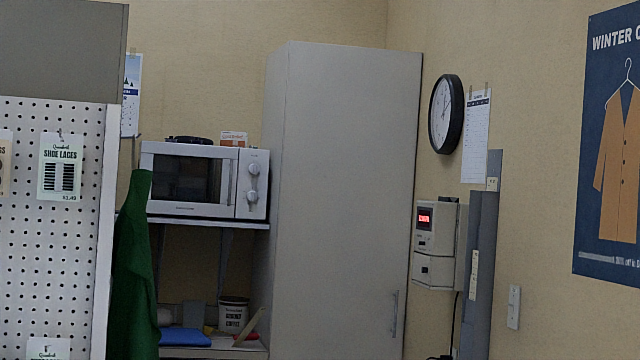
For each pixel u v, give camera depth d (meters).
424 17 3.763
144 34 4.103
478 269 2.913
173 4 4.123
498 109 2.977
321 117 3.671
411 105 3.733
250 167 3.763
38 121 2.090
